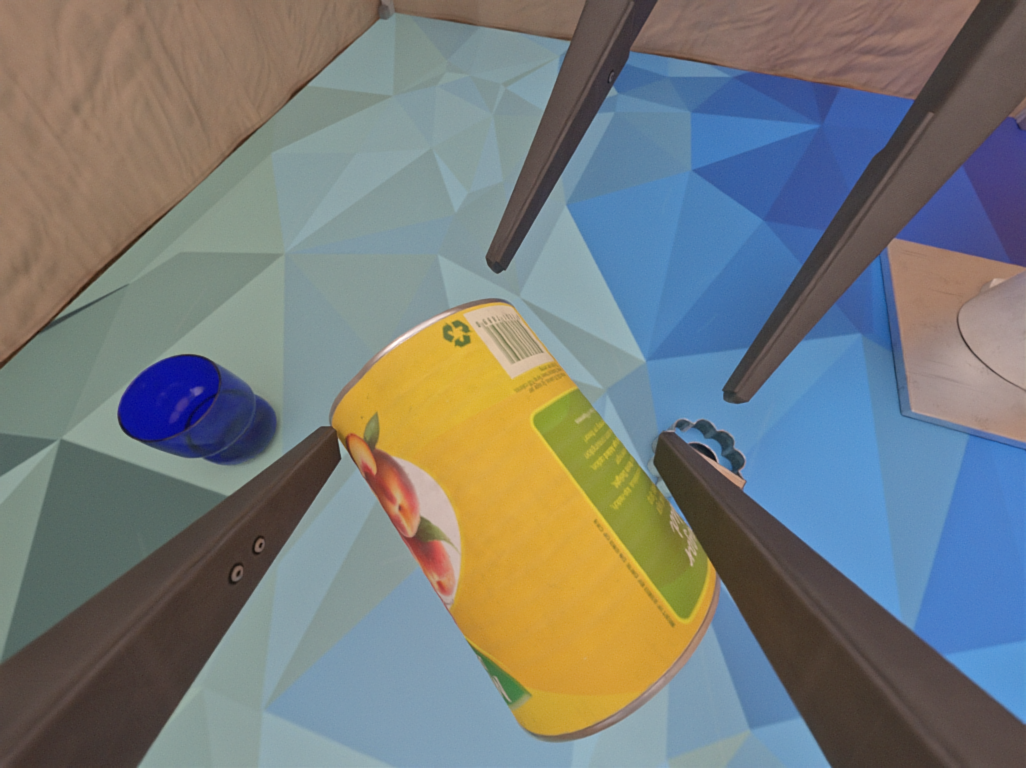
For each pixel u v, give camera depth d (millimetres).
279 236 526
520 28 793
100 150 461
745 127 645
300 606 326
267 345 445
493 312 108
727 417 406
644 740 287
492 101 678
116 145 473
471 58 747
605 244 520
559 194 566
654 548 90
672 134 635
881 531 354
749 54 709
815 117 659
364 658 310
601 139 628
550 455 91
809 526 356
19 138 399
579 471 92
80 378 425
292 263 503
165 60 494
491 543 86
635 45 756
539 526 86
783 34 673
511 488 87
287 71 670
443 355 95
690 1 682
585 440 98
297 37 663
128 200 504
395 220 540
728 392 110
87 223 472
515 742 286
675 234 529
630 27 109
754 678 304
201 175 576
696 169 593
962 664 308
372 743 286
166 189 538
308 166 595
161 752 283
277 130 638
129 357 438
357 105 672
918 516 360
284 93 671
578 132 118
